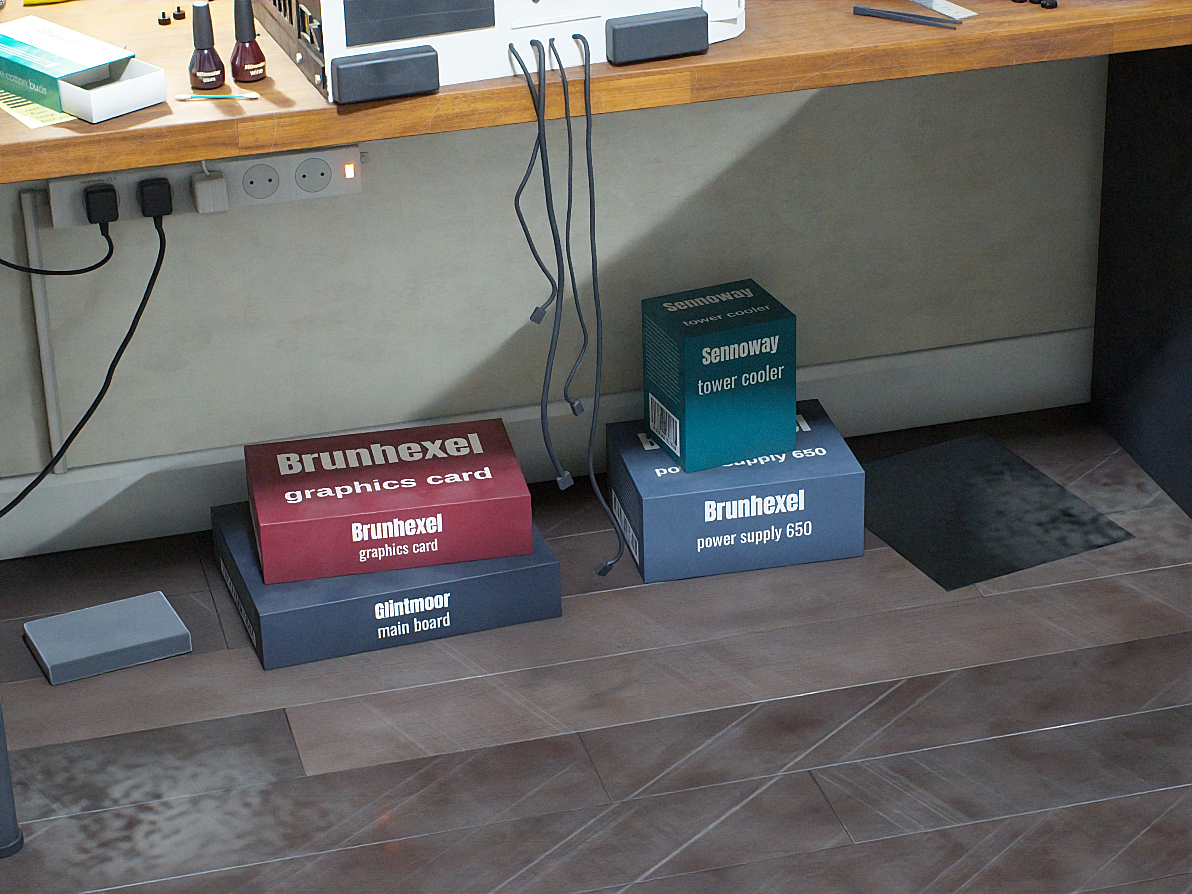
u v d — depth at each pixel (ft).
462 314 11.620
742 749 10.160
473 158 11.352
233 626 10.998
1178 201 11.259
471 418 11.789
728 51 9.125
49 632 10.826
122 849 9.716
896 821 9.748
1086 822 9.717
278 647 10.682
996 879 9.444
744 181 11.693
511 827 9.775
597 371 9.365
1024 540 11.435
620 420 11.953
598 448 11.981
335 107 8.785
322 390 11.603
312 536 10.749
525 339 11.739
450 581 10.792
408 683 10.604
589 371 11.874
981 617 10.920
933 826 9.717
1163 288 11.502
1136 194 11.626
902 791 9.905
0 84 8.969
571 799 9.914
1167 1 9.448
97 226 11.074
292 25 9.081
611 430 11.559
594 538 11.538
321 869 9.587
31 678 10.704
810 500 11.197
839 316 12.065
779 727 10.280
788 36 9.236
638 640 10.834
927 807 9.816
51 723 10.423
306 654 10.731
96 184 10.878
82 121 8.715
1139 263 11.690
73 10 9.643
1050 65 11.827
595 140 11.452
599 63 9.056
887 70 9.204
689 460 11.195
